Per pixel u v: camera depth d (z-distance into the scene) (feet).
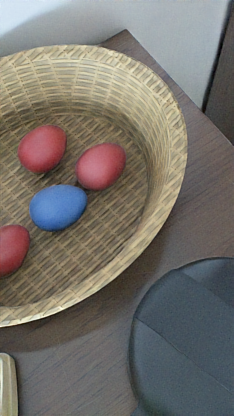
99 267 1.651
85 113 1.850
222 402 1.225
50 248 1.675
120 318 1.610
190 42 2.535
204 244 1.698
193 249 1.692
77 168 1.667
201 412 1.217
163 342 1.277
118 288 1.645
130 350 1.303
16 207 1.728
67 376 1.547
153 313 1.305
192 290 1.319
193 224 1.724
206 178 1.786
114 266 1.400
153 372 1.254
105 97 1.766
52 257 1.663
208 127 1.861
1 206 1.730
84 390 1.532
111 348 1.577
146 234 1.434
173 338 1.275
